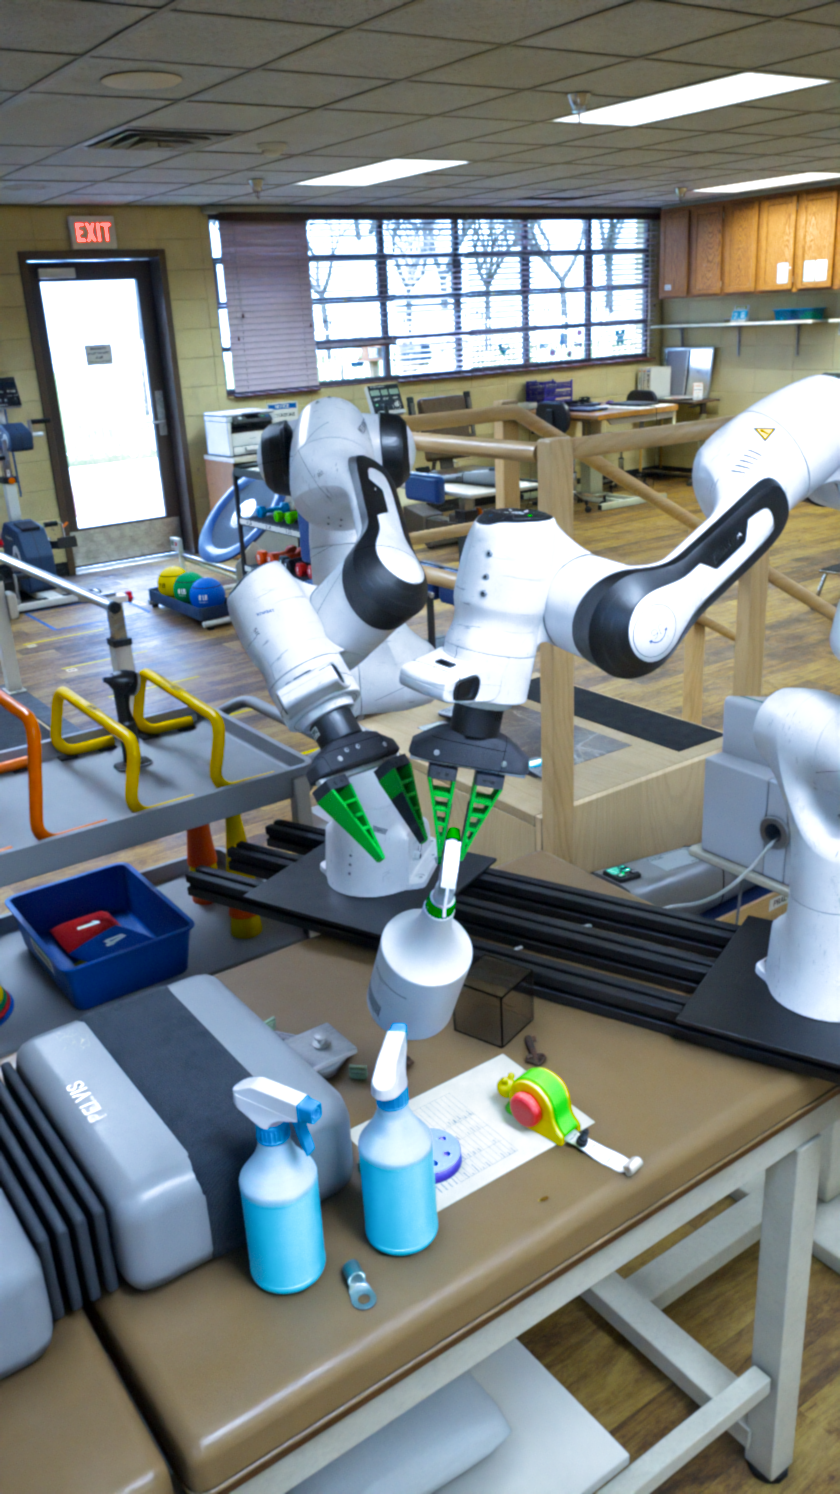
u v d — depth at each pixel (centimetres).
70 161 576.2
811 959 139.3
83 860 185.0
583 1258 122.8
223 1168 111.2
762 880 184.5
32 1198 110.9
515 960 157.7
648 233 1063.6
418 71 409.6
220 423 825.8
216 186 713.1
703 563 103.7
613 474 342.4
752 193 955.4
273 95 439.0
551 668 231.9
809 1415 178.4
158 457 866.1
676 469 1134.4
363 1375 105.1
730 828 188.8
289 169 652.0
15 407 736.1
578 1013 152.1
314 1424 103.0
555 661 231.5
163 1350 105.3
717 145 652.9
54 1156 115.6
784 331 996.9
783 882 182.7
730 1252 202.0
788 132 616.2
